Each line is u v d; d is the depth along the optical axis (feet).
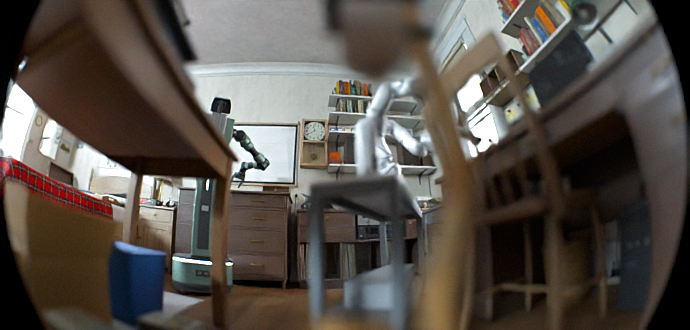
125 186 7.247
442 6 7.053
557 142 1.865
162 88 1.531
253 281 7.059
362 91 9.529
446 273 0.792
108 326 0.796
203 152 2.500
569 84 2.636
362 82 10.654
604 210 2.247
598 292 1.684
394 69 1.224
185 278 3.925
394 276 2.143
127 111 1.457
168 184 7.884
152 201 6.349
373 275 3.358
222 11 6.898
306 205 7.550
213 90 9.504
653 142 0.671
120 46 0.914
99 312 1.159
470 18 6.230
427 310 0.747
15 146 2.745
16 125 2.790
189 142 2.134
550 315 1.103
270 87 9.915
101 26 0.684
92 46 0.743
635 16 1.097
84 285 1.080
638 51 0.664
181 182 8.012
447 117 1.006
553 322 1.043
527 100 1.511
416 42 1.161
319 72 10.406
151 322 1.572
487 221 2.039
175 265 3.979
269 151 8.912
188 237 6.044
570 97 1.545
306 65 10.195
